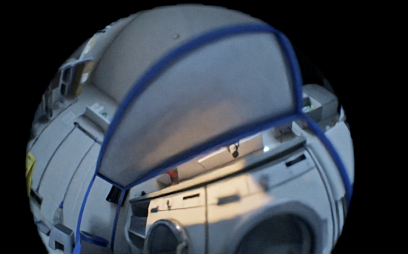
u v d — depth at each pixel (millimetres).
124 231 942
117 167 547
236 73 159
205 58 136
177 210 593
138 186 1442
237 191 411
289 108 186
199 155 399
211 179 528
